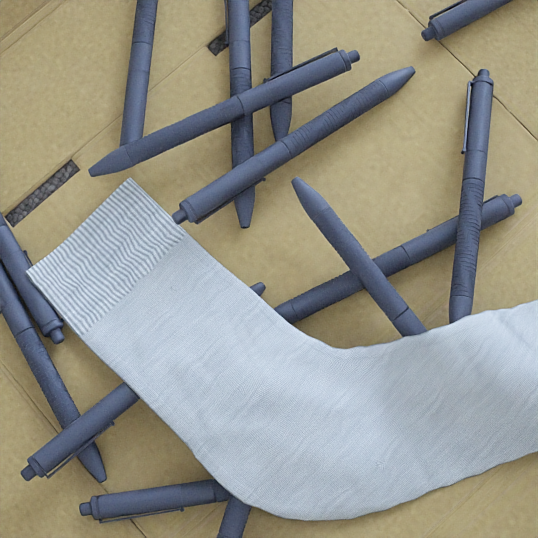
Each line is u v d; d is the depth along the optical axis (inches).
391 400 19.28
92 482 19.34
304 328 19.89
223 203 19.93
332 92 20.97
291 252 20.24
